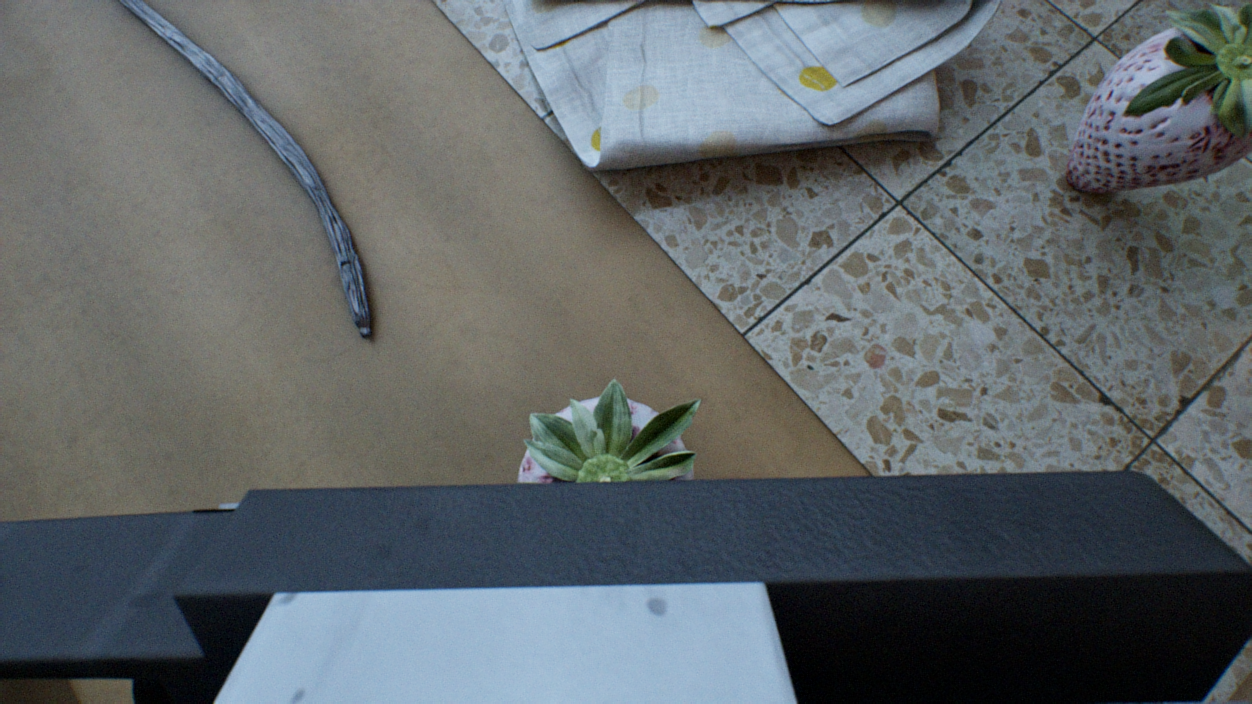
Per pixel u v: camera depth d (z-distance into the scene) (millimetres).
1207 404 161
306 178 176
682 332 168
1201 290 169
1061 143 182
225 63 192
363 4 198
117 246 176
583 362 166
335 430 161
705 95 174
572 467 111
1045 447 158
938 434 159
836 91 171
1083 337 166
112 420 162
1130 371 163
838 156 181
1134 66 141
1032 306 168
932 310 168
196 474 158
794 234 174
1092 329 166
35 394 164
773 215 176
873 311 168
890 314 168
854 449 158
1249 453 157
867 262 172
